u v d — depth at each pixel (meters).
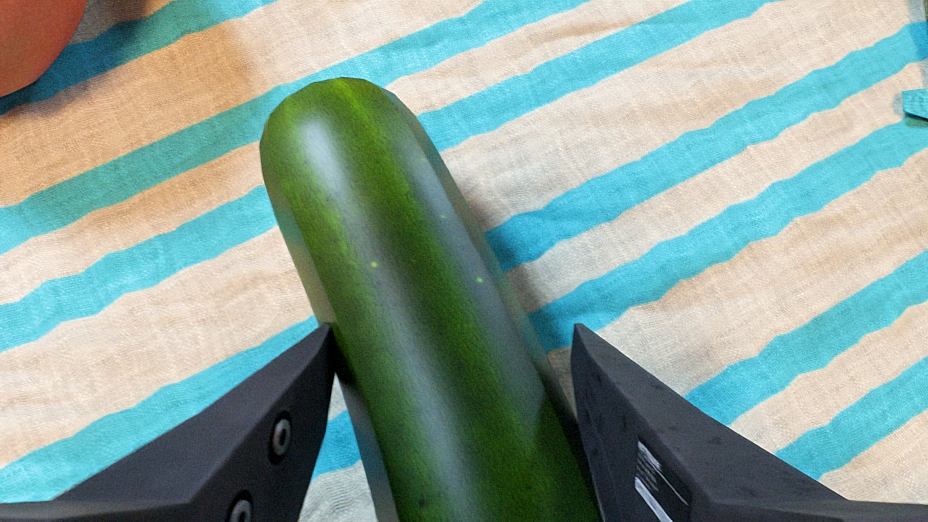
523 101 0.172
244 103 0.165
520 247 0.162
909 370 0.164
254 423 0.086
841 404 0.161
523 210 0.165
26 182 0.156
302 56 0.170
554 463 0.107
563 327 0.159
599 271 0.163
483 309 0.117
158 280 0.153
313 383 0.108
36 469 0.141
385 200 0.118
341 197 0.118
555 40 0.178
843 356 0.164
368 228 0.117
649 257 0.165
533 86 0.173
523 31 0.177
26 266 0.151
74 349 0.148
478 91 0.172
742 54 0.182
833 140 0.178
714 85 0.179
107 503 0.066
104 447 0.143
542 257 0.162
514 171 0.167
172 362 0.149
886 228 0.173
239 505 0.082
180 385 0.148
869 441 0.159
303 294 0.155
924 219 0.175
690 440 0.083
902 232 0.173
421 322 0.113
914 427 0.161
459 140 0.168
